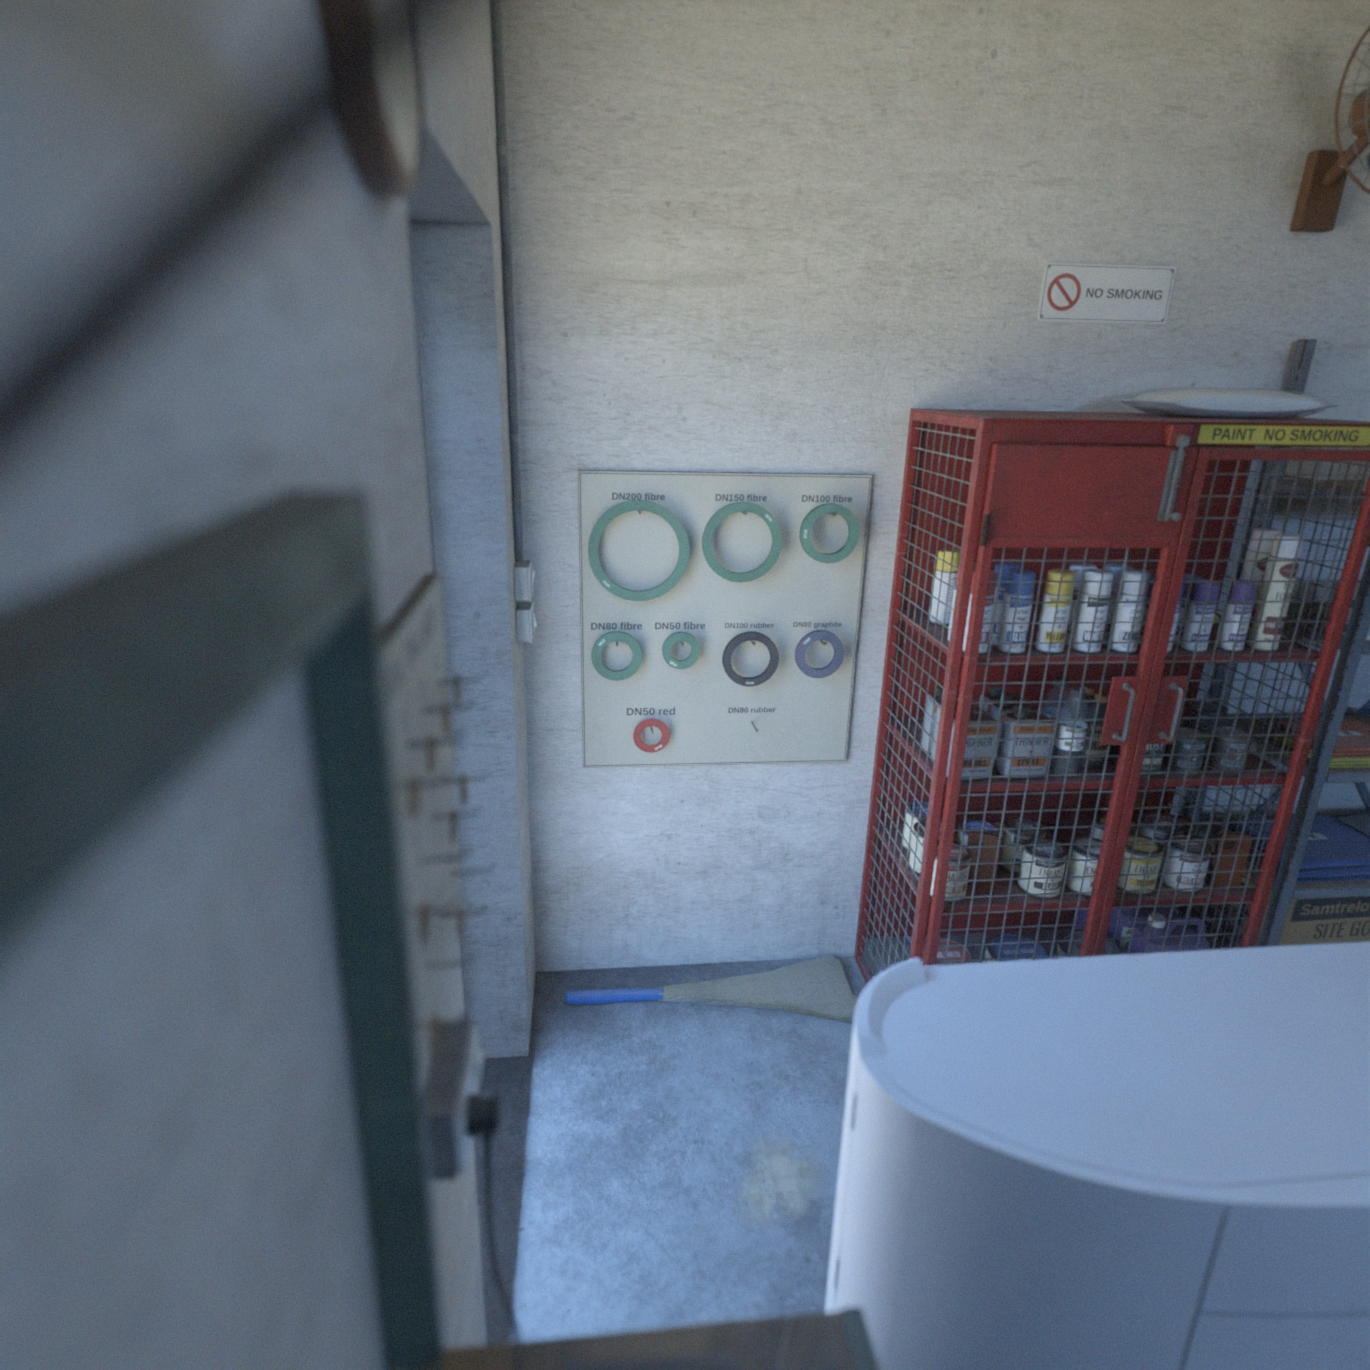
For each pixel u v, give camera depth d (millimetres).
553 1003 2703
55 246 323
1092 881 2416
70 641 249
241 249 495
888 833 2622
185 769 308
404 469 917
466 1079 1008
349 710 592
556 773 2623
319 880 618
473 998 2414
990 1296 1206
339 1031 663
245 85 507
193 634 315
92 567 337
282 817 546
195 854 427
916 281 2280
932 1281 1246
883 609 2566
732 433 2354
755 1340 905
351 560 523
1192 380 2445
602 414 2302
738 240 2202
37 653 239
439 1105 967
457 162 1336
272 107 136
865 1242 1317
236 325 486
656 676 2540
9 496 295
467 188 1452
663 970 2865
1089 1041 1325
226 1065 461
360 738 600
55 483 320
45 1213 312
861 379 2345
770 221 2196
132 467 374
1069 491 1991
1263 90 2225
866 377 2345
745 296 2246
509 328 2044
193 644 315
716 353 2283
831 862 2832
